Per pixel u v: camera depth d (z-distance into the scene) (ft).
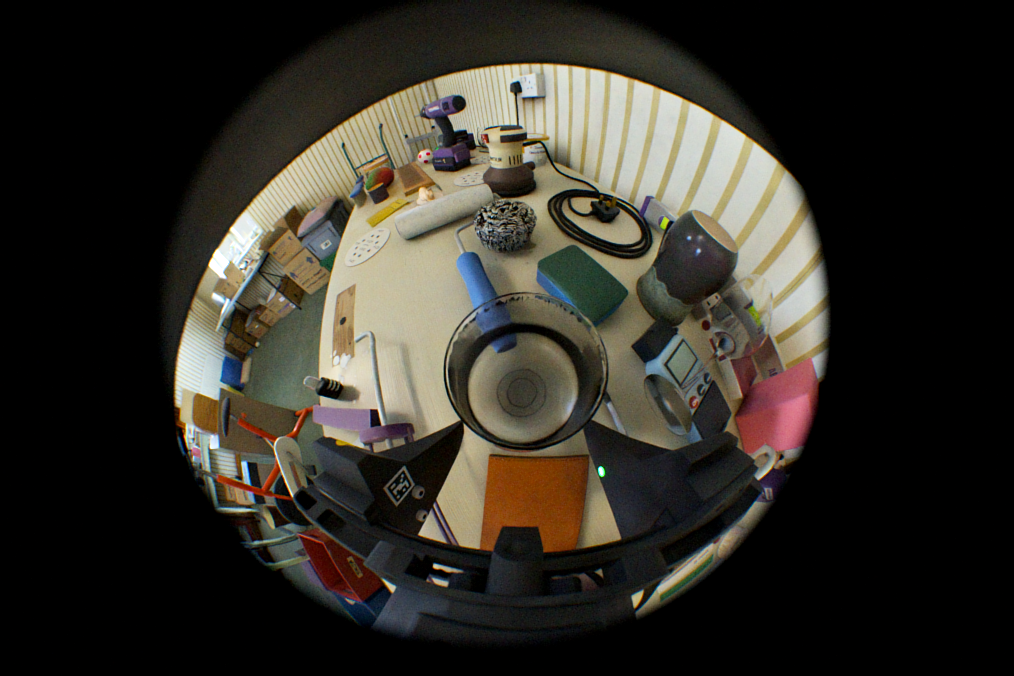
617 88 0.483
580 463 0.415
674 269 0.437
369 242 1.141
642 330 0.603
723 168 0.297
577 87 0.712
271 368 3.908
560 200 1.049
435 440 0.262
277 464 1.408
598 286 0.601
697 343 0.523
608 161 1.068
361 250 1.110
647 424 0.444
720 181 0.365
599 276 0.621
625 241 0.840
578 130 1.088
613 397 0.515
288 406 3.180
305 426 2.902
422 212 0.925
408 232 0.965
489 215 0.747
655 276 0.550
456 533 0.352
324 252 4.236
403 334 0.732
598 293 0.588
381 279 0.918
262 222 3.079
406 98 2.803
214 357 2.504
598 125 0.885
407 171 1.869
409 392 0.613
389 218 1.281
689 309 0.478
